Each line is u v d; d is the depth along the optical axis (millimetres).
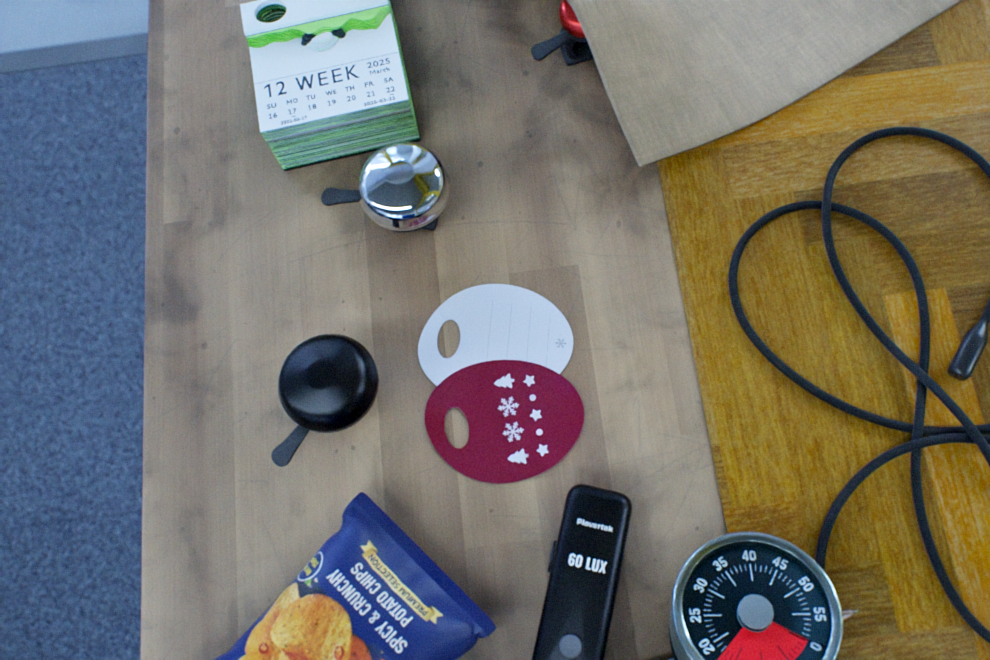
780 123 566
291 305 549
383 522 480
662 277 540
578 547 454
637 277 541
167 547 508
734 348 523
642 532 495
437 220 559
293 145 552
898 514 489
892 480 494
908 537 485
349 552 462
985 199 542
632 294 538
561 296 540
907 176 549
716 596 440
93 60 1575
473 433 517
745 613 428
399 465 515
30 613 1290
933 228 538
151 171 584
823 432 505
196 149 587
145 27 1592
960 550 481
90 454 1357
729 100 563
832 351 519
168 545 509
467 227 558
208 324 549
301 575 464
